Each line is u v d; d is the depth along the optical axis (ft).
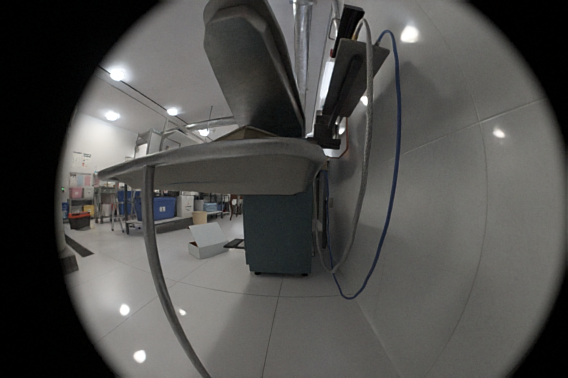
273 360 1.035
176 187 0.728
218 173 0.558
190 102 8.644
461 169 0.595
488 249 0.422
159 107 7.622
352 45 0.861
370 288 1.708
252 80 1.118
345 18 1.066
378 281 1.532
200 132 14.467
